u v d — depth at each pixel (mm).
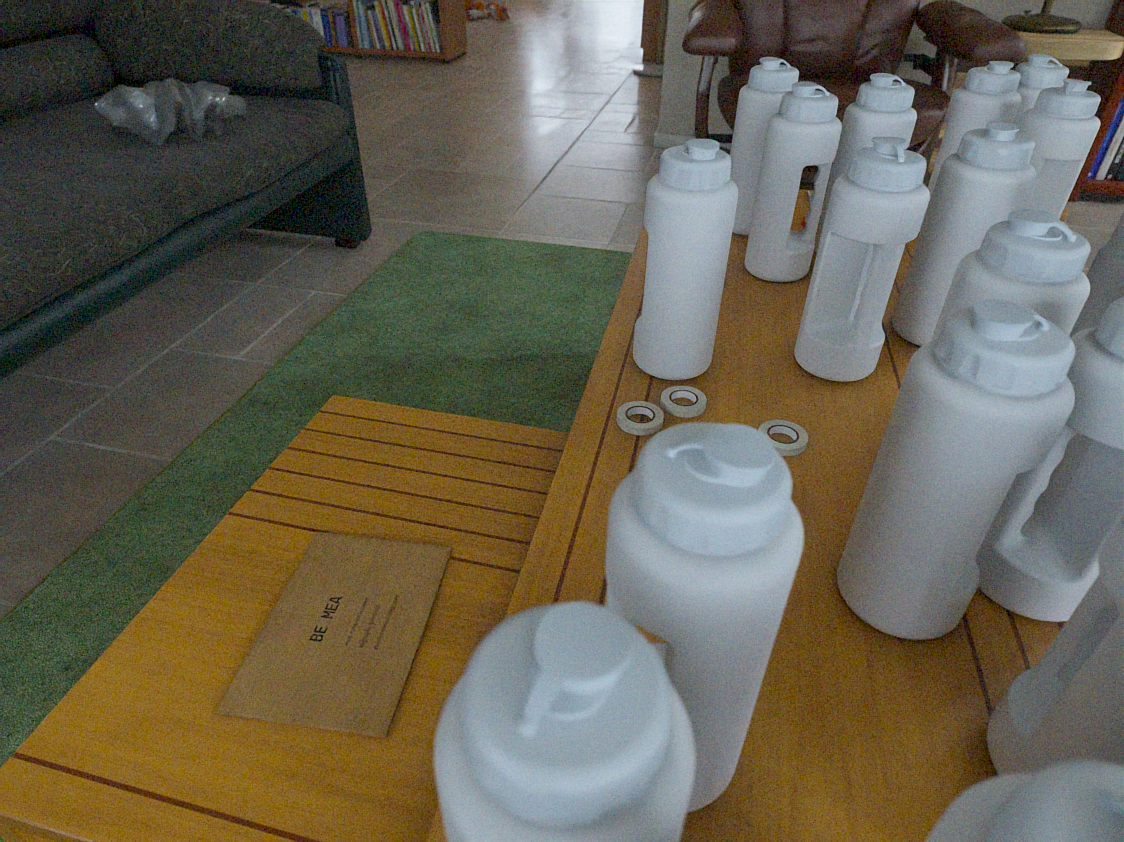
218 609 586
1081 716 369
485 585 608
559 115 3218
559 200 2335
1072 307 515
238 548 640
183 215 1293
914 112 924
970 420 404
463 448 756
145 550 1072
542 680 215
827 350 767
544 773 203
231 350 1567
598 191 2408
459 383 1445
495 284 1813
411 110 3270
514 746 209
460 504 688
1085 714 367
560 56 4353
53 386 1450
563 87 3669
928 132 1866
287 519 670
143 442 1306
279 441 1293
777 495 297
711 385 783
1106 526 472
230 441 1291
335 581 605
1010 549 523
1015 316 397
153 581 1029
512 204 2303
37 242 1051
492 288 1793
